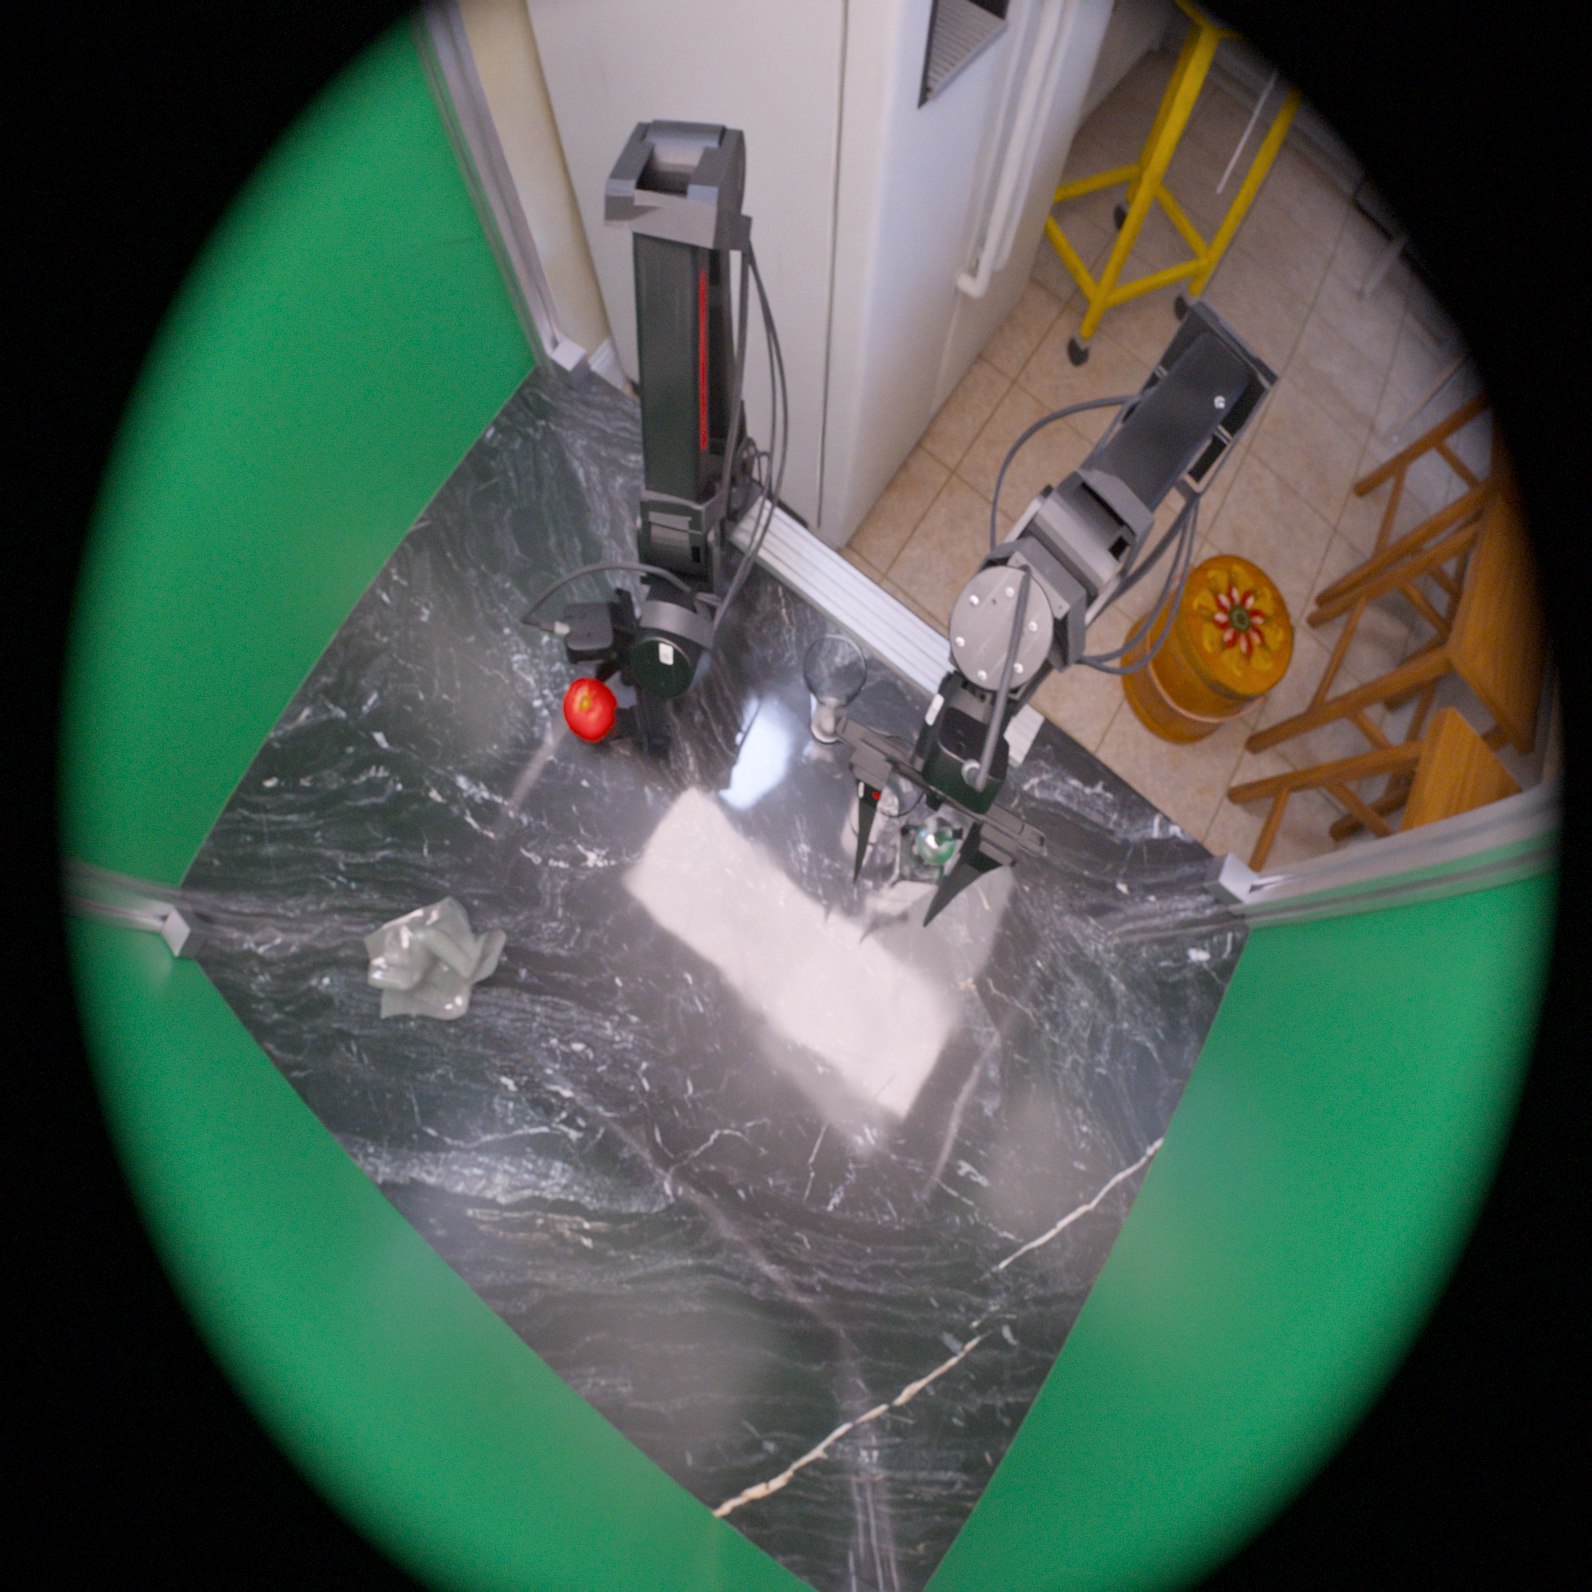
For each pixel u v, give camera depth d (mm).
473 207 697
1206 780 1633
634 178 444
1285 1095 586
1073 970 772
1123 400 577
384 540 835
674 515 592
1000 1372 687
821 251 989
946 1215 719
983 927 780
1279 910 722
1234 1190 585
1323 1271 442
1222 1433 441
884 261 972
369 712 815
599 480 882
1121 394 1849
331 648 831
